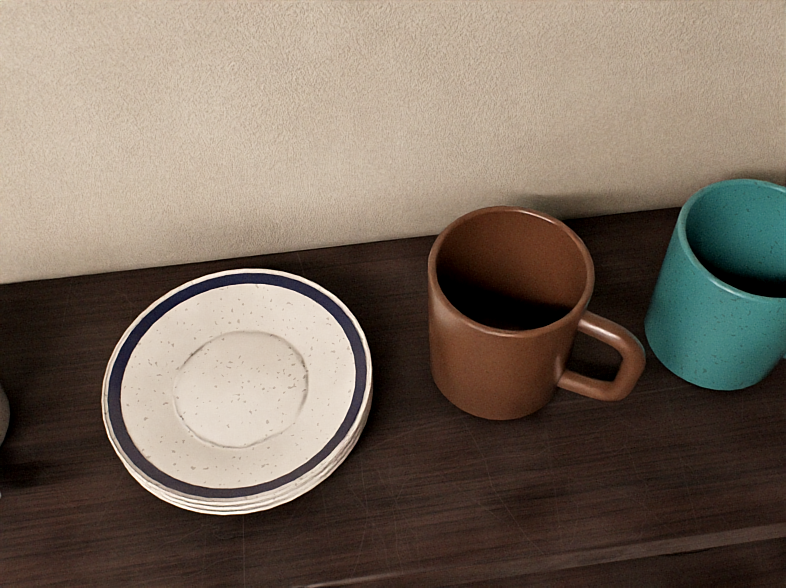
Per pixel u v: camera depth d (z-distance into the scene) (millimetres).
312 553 415
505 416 448
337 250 528
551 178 514
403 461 443
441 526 422
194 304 474
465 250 445
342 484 436
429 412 460
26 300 509
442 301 395
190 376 455
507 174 506
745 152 520
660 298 452
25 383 474
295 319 471
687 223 443
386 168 488
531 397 436
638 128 490
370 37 414
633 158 510
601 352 481
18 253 502
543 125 478
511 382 417
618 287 508
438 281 434
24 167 450
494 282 475
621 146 500
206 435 434
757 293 488
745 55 457
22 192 464
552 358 410
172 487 405
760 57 459
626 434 451
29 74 404
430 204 518
